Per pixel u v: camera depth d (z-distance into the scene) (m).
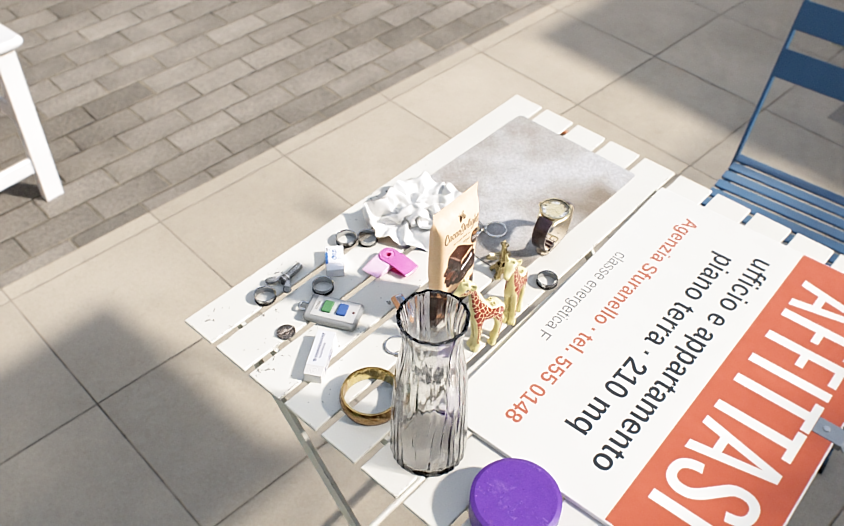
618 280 1.100
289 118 2.552
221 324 1.047
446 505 0.880
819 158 2.457
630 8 3.047
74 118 2.534
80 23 2.915
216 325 1.046
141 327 1.973
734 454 0.919
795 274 1.111
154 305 2.021
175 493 1.678
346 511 1.113
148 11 2.978
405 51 2.823
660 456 0.916
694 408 0.960
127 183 2.331
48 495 1.670
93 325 1.975
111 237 2.181
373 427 0.945
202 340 1.949
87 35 2.861
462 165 1.267
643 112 2.602
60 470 1.709
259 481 1.699
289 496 1.677
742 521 0.864
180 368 1.892
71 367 1.889
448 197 1.187
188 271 2.101
